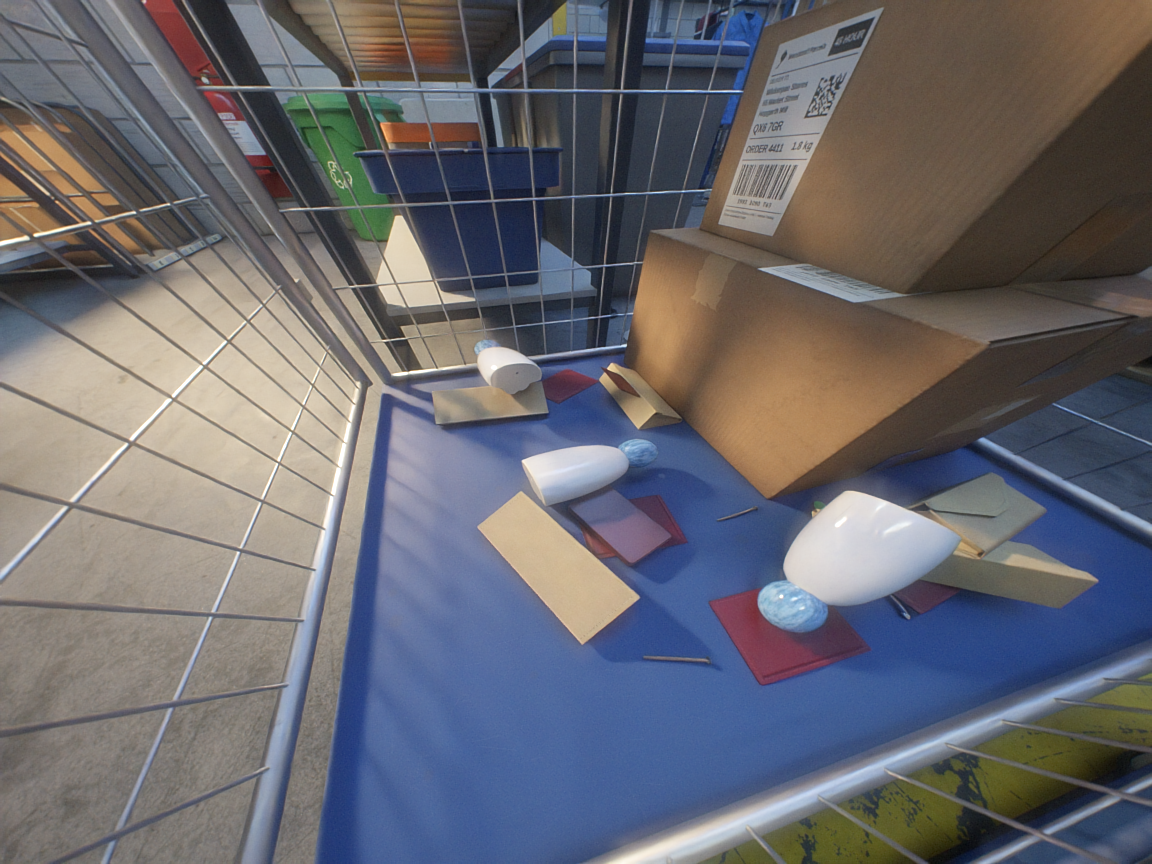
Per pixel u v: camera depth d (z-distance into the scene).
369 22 0.697
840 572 0.248
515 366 0.435
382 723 0.237
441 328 1.106
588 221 1.031
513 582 0.312
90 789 0.318
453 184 0.501
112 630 0.424
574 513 0.350
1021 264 0.227
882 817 0.298
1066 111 0.154
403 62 1.020
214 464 0.644
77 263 1.591
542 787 0.212
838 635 0.272
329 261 1.773
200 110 0.276
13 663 0.398
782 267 0.284
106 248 1.479
